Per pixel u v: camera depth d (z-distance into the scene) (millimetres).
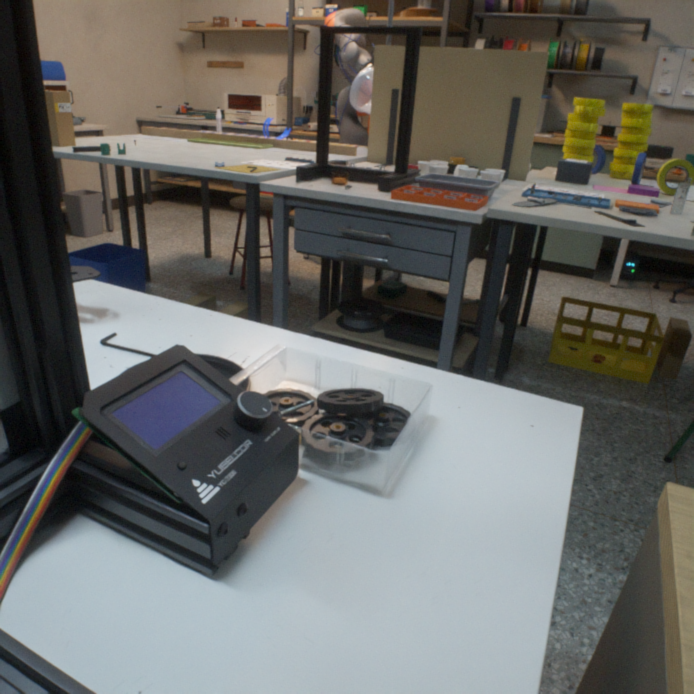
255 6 4413
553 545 359
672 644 306
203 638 283
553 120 3783
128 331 627
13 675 200
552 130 3810
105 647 274
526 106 1970
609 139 3437
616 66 3492
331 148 2346
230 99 4360
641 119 2114
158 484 311
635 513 1501
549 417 508
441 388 548
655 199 1756
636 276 3706
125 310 683
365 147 2742
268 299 2864
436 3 3822
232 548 328
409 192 1568
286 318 1881
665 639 323
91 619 288
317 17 3640
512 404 527
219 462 330
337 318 2227
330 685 264
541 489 412
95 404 323
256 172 1708
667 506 404
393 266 1599
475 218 1412
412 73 1592
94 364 550
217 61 4740
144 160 1849
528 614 308
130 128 4559
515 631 298
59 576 312
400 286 2518
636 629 392
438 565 339
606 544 1387
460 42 3853
